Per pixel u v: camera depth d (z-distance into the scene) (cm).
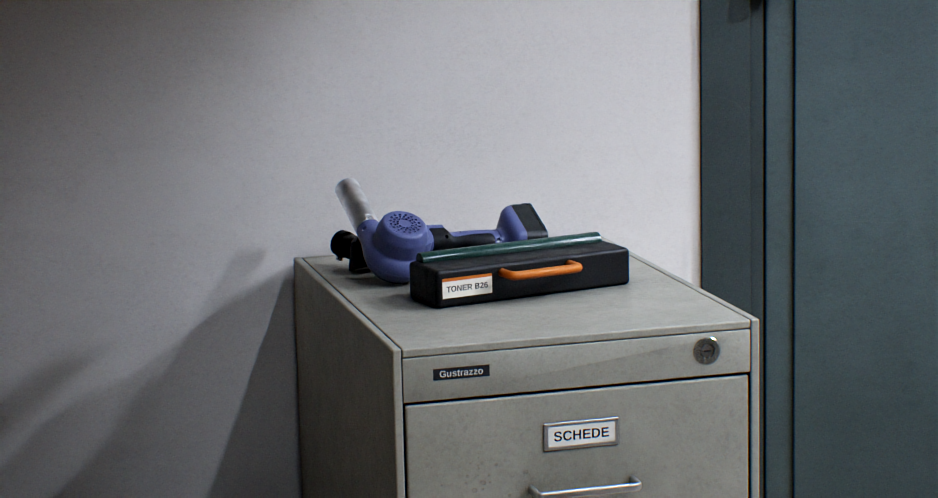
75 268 321.7
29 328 321.5
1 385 321.8
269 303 330.1
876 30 347.7
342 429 301.6
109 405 326.4
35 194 318.5
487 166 335.3
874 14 347.2
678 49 340.1
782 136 347.3
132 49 318.6
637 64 338.8
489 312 288.4
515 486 276.4
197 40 320.8
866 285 354.6
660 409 279.8
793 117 347.2
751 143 345.8
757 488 285.1
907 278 356.3
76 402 325.1
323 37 325.5
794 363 353.8
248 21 322.3
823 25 345.3
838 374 356.0
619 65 338.1
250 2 321.9
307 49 325.2
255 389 331.7
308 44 325.1
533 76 334.8
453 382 272.0
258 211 327.3
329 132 328.1
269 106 325.1
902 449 361.2
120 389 326.4
